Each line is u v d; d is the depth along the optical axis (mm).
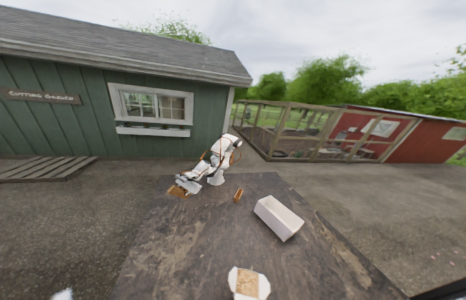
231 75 2089
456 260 1593
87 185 2118
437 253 1650
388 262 1485
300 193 2522
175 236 828
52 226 1464
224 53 3438
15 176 2004
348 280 707
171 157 3151
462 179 4086
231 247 802
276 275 694
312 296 630
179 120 2794
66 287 1040
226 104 2721
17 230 1388
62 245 1304
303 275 706
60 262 1180
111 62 1794
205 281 640
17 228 1407
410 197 2803
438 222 2177
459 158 6227
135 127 2615
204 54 2917
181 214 986
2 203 1662
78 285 1057
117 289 583
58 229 1441
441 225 2120
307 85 20081
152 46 2612
